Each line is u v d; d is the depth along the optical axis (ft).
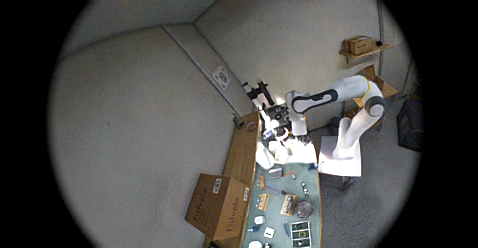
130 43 1.096
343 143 1.473
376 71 1.949
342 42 2.060
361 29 1.350
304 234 1.246
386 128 2.167
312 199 1.745
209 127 2.393
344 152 1.779
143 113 1.270
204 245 1.110
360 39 1.358
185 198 1.386
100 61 0.675
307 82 3.714
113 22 0.581
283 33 2.670
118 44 0.898
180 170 1.528
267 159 2.840
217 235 0.840
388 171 1.390
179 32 2.235
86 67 0.497
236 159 2.311
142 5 0.761
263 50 3.304
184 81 2.115
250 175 1.836
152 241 0.635
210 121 2.473
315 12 1.767
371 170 2.065
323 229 2.052
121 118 0.963
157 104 1.506
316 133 5.318
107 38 0.700
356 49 1.580
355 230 1.175
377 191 1.411
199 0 1.698
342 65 2.635
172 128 1.650
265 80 4.174
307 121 5.178
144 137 1.206
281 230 1.607
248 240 1.755
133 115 1.127
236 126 2.971
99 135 0.659
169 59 1.861
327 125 4.988
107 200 0.493
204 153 2.062
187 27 2.571
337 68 2.812
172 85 1.837
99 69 0.679
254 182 3.069
